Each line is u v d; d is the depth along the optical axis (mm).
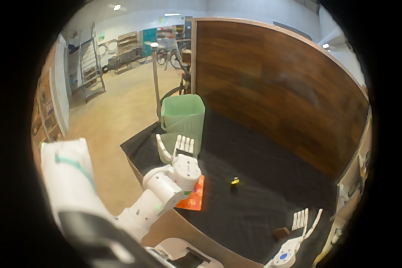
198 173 416
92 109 2797
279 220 536
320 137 676
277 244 426
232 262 841
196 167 440
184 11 7397
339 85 414
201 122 716
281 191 672
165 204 319
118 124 2327
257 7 5965
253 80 887
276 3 4706
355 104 321
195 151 782
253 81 891
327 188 598
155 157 856
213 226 554
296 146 857
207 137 1005
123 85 3800
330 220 368
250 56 809
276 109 865
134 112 2618
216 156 880
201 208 627
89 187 95
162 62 5671
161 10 6147
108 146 1903
